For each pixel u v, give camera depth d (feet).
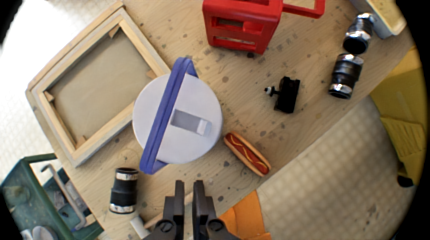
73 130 1.806
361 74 1.695
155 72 1.731
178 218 0.370
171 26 1.813
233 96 1.749
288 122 1.712
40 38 4.601
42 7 4.661
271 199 4.094
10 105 4.562
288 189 4.086
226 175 1.718
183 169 1.740
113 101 1.797
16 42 4.661
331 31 1.730
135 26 1.763
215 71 1.769
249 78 1.750
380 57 1.692
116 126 1.724
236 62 1.763
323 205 4.024
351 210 3.979
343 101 1.694
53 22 4.601
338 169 4.046
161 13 1.826
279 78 1.735
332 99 1.700
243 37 1.476
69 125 1.811
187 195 1.677
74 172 1.795
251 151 1.649
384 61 1.687
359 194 3.987
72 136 1.803
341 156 4.056
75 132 1.803
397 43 1.686
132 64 1.805
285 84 1.624
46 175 4.397
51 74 1.790
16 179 1.900
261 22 1.222
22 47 4.631
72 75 1.835
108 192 1.767
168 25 1.815
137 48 1.752
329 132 4.097
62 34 4.561
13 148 4.494
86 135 1.795
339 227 3.974
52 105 1.814
